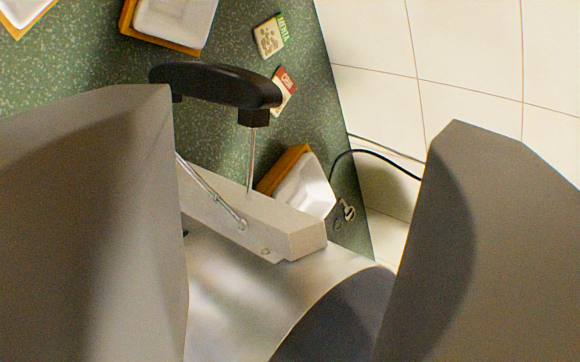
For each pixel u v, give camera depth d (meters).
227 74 0.318
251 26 0.551
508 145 0.068
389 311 0.073
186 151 0.535
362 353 0.404
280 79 0.606
